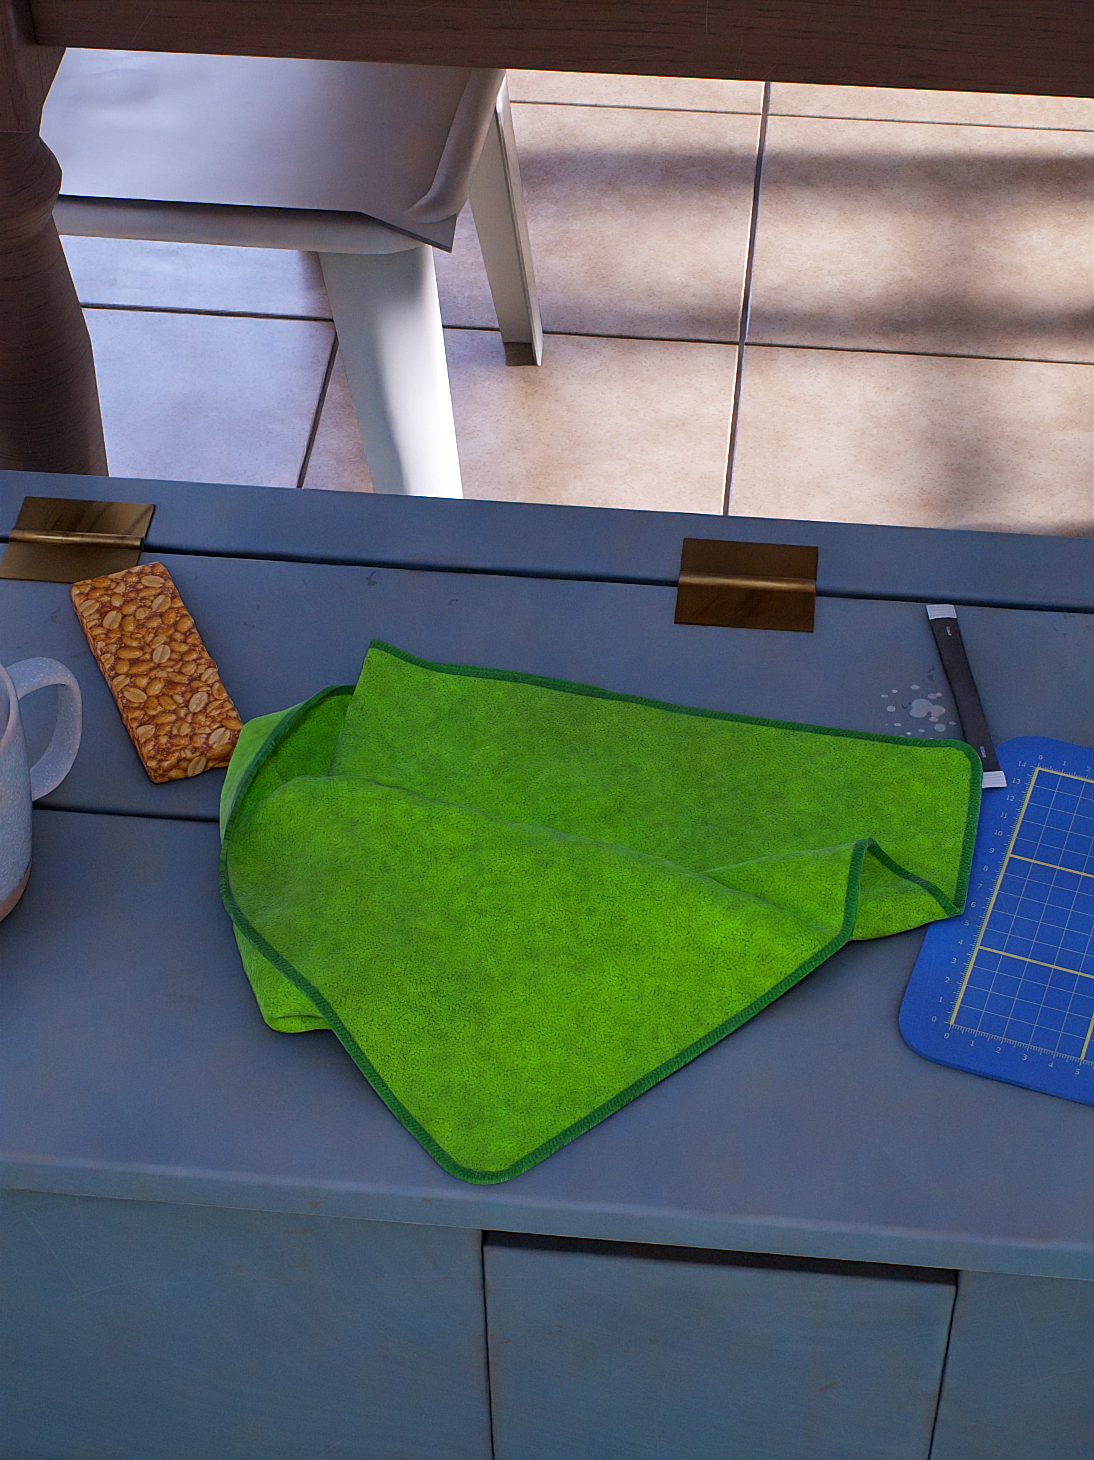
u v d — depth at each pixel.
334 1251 1.090
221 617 1.234
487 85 1.601
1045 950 1.094
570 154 2.262
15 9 1.220
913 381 2.060
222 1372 1.165
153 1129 1.045
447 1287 1.100
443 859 1.109
